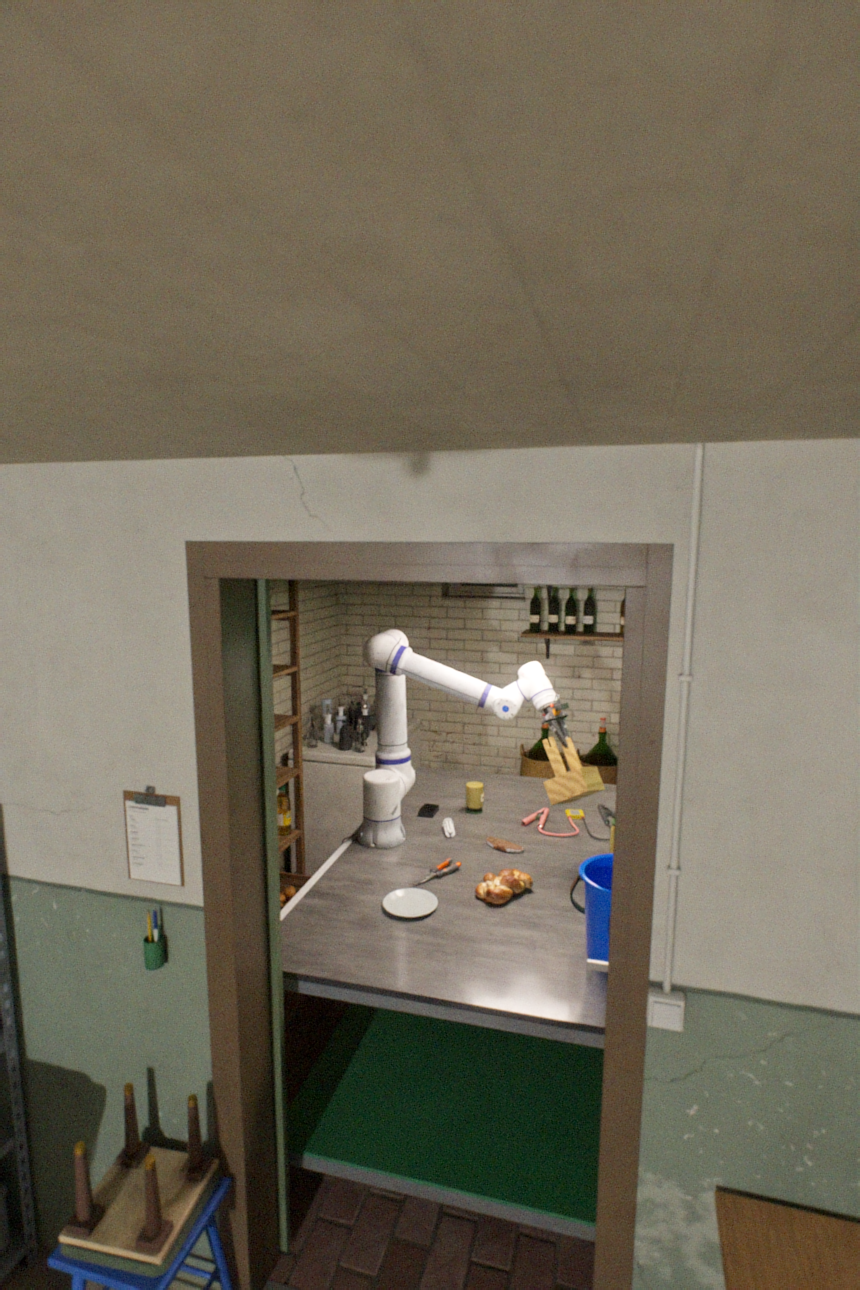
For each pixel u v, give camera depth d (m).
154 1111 1.907
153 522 1.635
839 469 1.244
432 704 4.977
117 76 0.272
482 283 0.490
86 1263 1.619
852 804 1.319
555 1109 2.327
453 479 1.431
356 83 0.275
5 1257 1.993
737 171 0.340
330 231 0.408
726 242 0.421
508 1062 2.535
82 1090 1.968
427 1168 2.107
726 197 0.366
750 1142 1.470
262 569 1.573
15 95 0.284
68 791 1.823
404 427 1.128
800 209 0.379
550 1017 1.871
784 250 0.433
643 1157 1.540
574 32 0.247
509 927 2.303
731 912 1.410
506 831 3.059
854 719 1.297
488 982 2.017
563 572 1.396
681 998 1.436
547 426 1.112
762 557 1.298
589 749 4.725
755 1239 1.380
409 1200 2.257
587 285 0.494
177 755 1.714
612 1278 1.601
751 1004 1.426
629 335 0.614
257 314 0.560
